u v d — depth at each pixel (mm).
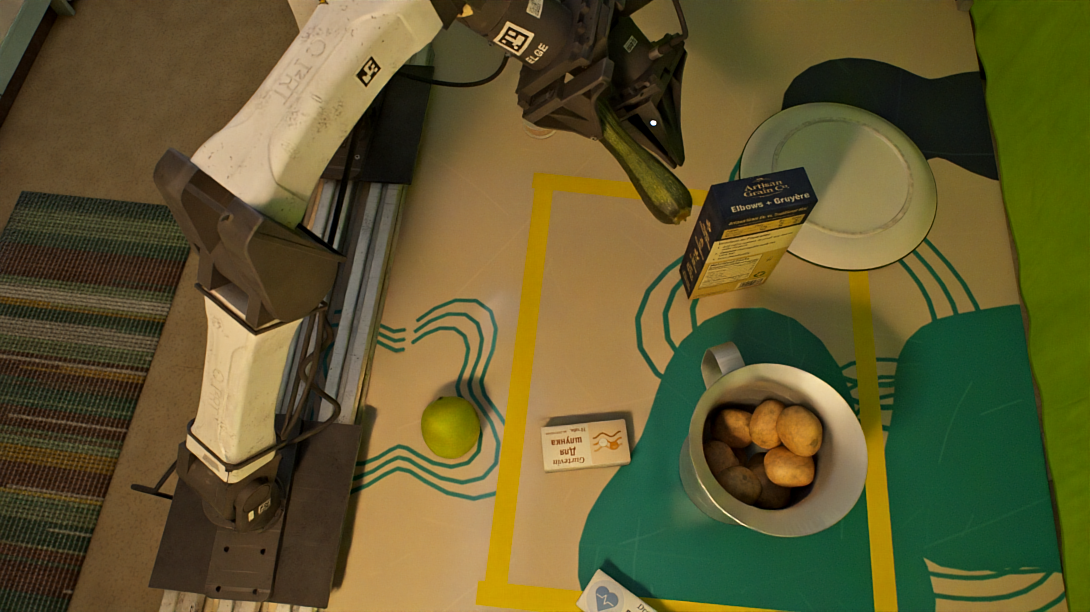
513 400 868
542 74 589
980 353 883
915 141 1005
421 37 488
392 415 863
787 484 713
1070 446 794
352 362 847
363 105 491
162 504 1517
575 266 937
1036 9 933
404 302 920
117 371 1627
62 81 1961
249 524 691
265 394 608
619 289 923
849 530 805
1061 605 770
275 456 672
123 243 1755
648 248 945
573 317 909
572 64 567
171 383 1621
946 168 987
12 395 1608
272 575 742
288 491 776
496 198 978
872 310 907
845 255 922
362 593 786
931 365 878
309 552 760
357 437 807
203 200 448
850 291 917
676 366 882
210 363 579
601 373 880
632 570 792
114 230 1769
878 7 1101
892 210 940
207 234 494
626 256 941
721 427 772
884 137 979
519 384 876
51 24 2036
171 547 763
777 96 1038
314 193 975
